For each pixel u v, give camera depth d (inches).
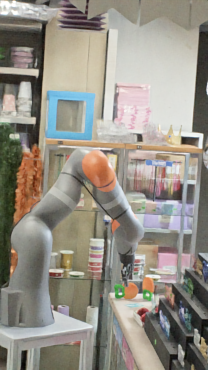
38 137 201.50
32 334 131.38
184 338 111.54
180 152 175.40
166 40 202.79
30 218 138.47
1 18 176.18
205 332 109.19
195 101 265.59
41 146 186.14
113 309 150.04
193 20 74.76
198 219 269.69
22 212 179.82
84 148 140.65
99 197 142.00
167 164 173.87
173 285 131.46
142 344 125.21
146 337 129.26
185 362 109.44
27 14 170.94
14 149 180.55
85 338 137.71
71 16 101.85
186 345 110.65
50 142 170.55
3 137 182.64
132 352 123.79
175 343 115.83
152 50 202.68
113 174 139.54
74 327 137.20
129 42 201.89
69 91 185.54
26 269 135.03
